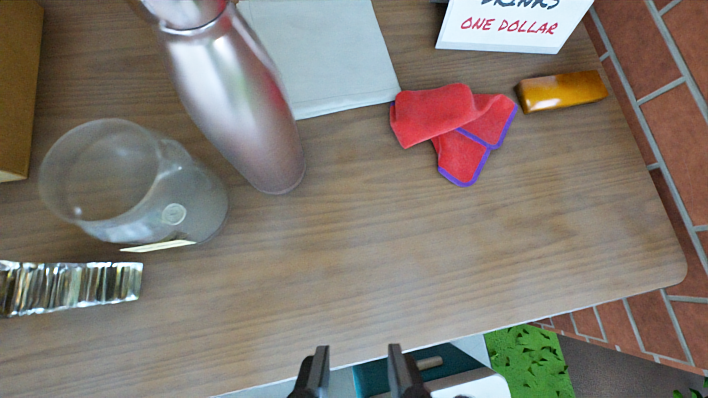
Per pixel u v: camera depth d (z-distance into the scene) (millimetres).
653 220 380
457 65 409
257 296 305
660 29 385
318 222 332
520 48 422
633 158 401
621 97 447
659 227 378
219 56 133
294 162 269
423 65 402
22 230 297
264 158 220
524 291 337
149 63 359
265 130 188
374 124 371
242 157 211
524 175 376
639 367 1063
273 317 302
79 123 331
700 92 356
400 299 320
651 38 397
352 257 326
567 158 389
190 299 297
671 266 365
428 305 321
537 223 360
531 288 339
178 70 137
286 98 196
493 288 334
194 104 156
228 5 124
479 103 373
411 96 361
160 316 291
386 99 379
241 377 285
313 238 326
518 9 373
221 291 302
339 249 326
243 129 176
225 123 168
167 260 304
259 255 316
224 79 142
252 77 152
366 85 382
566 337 1063
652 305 448
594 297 344
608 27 450
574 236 361
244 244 317
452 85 366
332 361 297
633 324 482
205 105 155
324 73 380
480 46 415
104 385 271
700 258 380
